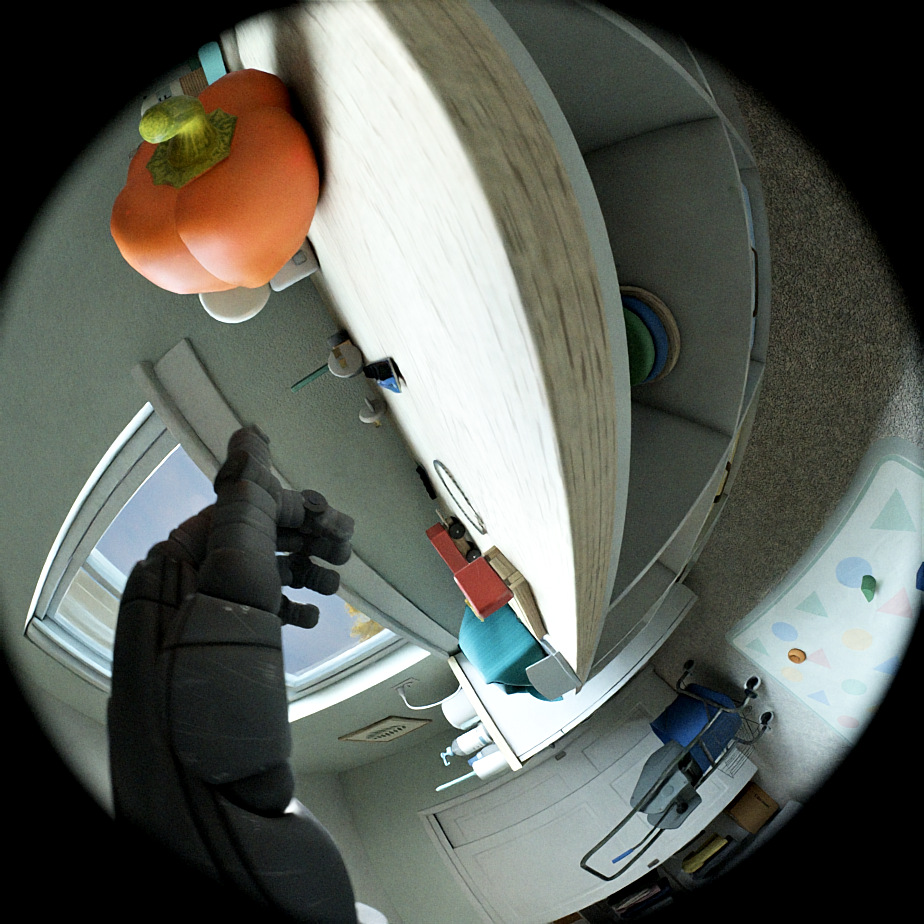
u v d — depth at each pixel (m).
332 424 0.391
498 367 0.055
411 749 1.454
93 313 0.133
